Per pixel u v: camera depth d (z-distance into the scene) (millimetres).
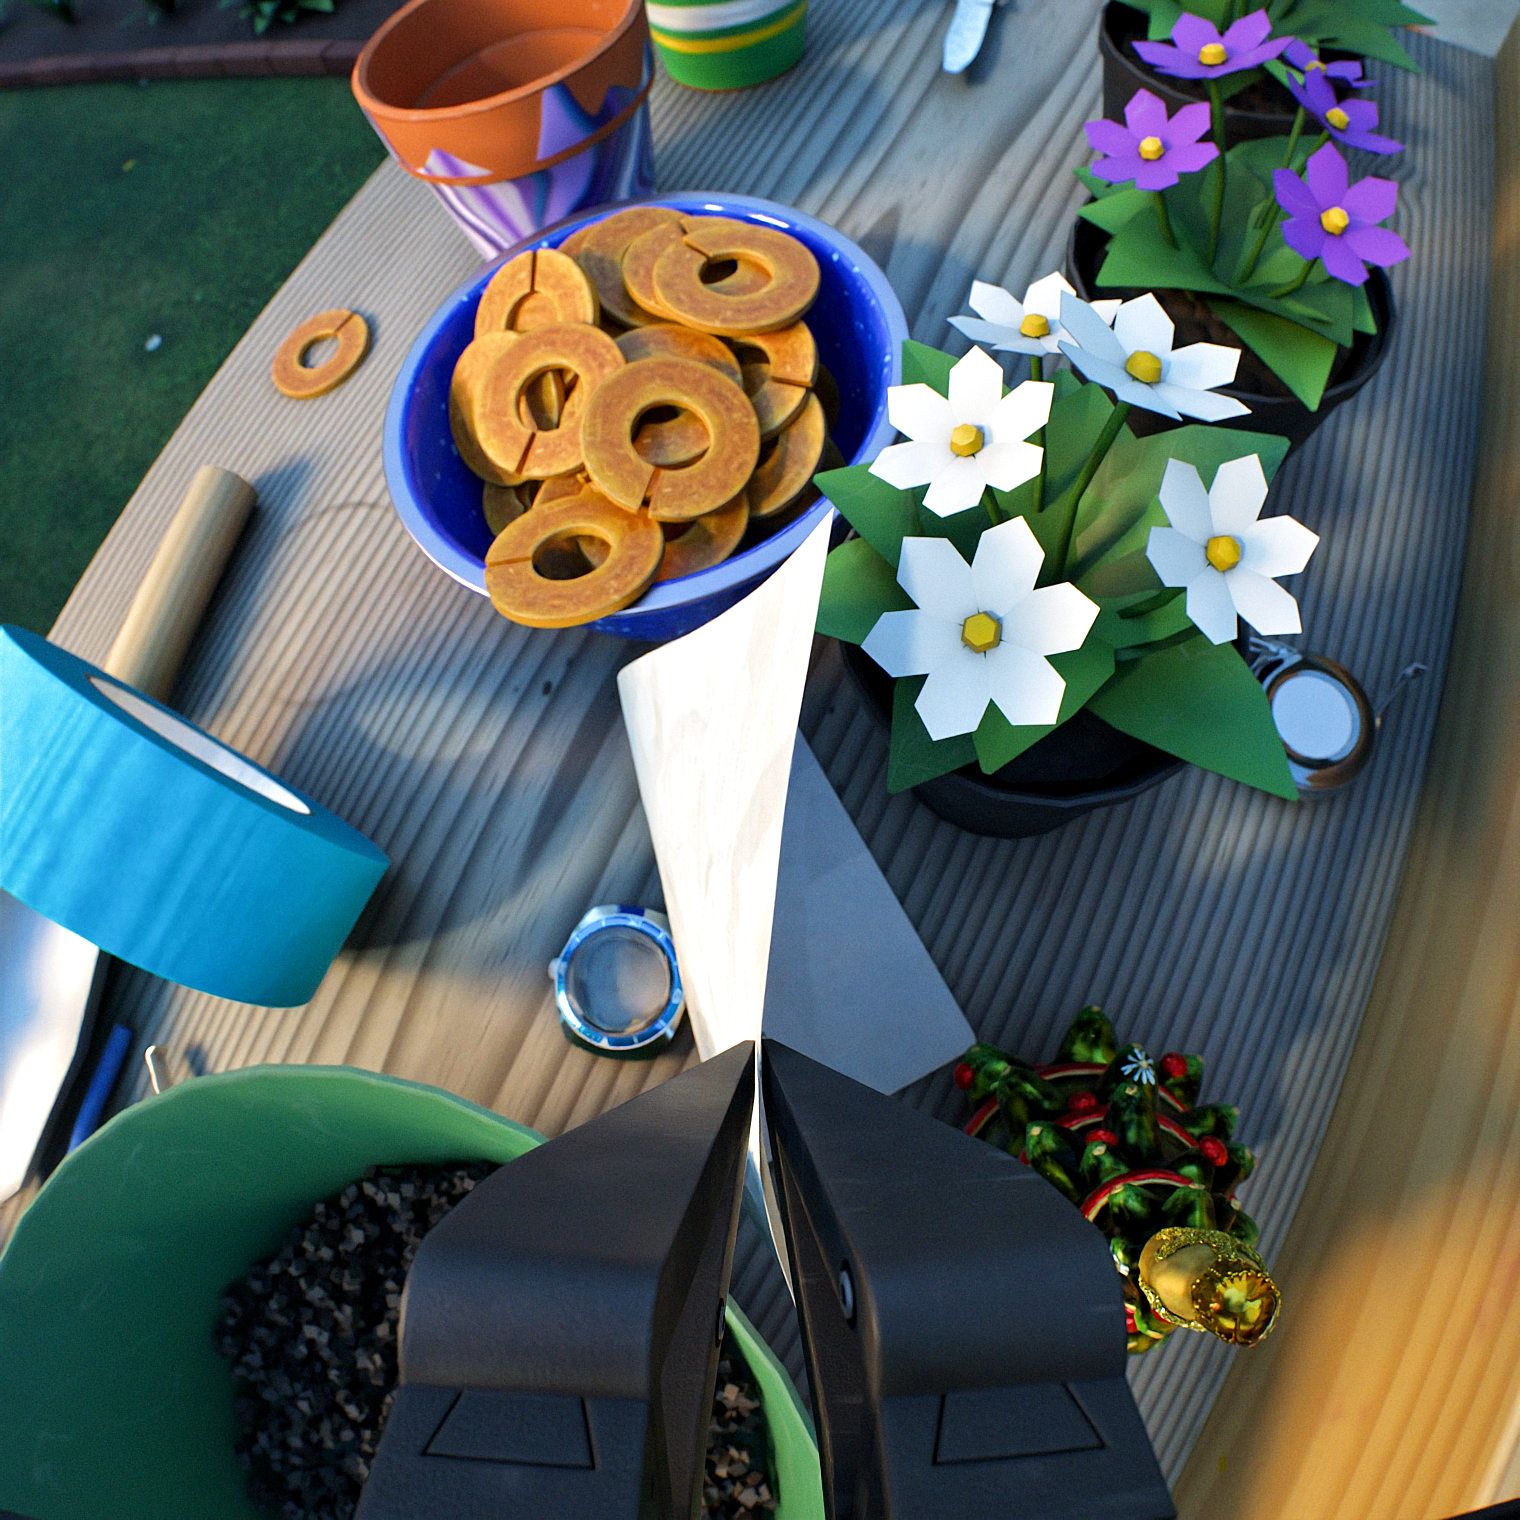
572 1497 53
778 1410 191
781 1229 141
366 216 417
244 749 331
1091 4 397
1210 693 190
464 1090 281
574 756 309
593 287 263
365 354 382
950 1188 78
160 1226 218
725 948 172
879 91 391
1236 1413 207
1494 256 315
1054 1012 263
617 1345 61
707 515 253
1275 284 223
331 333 388
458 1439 57
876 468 154
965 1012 267
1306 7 245
